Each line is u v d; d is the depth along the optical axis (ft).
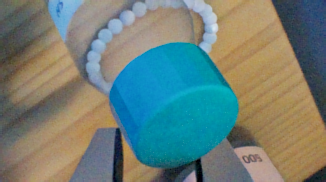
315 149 1.559
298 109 1.395
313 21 1.950
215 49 1.137
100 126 1.152
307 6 1.985
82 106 1.095
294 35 1.953
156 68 0.614
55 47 0.976
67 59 1.004
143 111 0.601
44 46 0.965
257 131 1.385
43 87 1.024
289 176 1.600
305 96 1.370
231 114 0.646
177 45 0.635
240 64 1.197
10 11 0.892
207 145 0.667
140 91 0.609
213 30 1.065
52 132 1.108
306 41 1.926
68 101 1.071
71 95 1.064
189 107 0.608
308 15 1.968
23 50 0.952
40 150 1.128
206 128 0.644
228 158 0.736
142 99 0.605
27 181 1.174
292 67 1.275
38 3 0.903
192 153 0.665
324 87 1.828
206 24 1.056
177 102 0.595
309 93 1.378
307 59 1.894
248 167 1.221
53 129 1.104
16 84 0.994
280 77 1.281
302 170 1.608
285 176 1.590
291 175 1.601
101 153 0.764
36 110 1.054
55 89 1.039
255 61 1.210
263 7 1.112
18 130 1.068
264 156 1.268
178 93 0.592
